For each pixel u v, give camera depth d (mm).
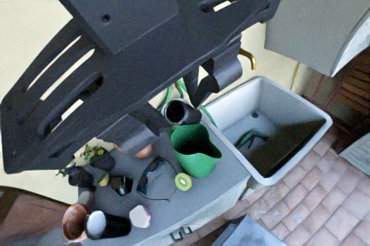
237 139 853
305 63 539
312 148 1183
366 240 678
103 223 307
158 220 396
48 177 549
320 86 1270
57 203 663
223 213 1066
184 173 441
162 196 444
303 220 844
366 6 288
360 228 710
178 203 418
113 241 370
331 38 384
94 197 490
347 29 332
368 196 791
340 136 1144
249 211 1022
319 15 378
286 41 568
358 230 707
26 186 506
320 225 779
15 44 255
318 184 968
